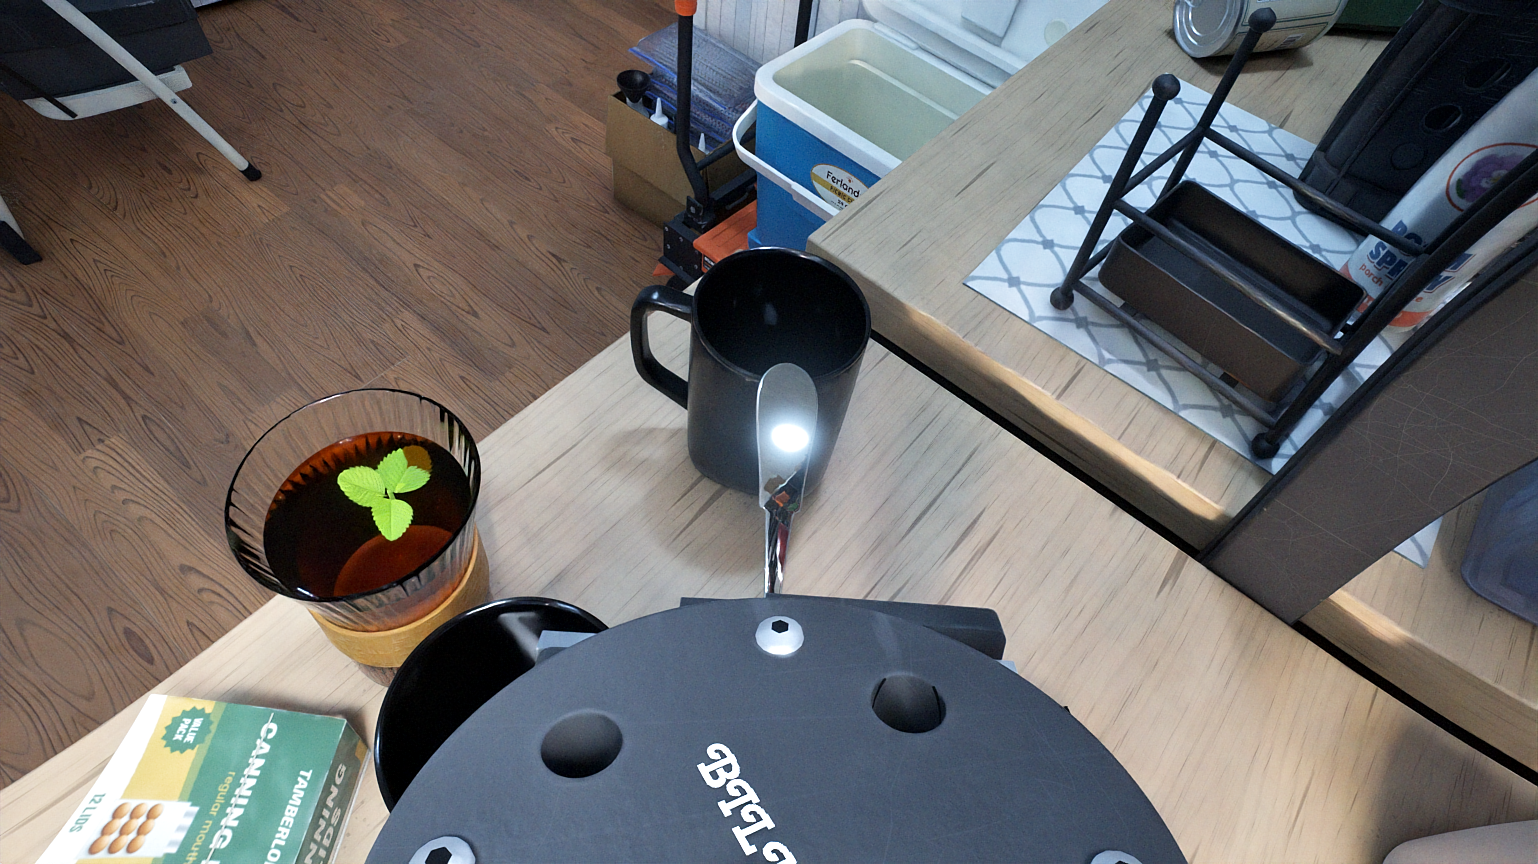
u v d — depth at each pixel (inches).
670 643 3.13
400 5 91.40
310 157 75.58
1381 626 17.32
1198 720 15.48
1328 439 14.34
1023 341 20.65
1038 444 21.84
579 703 2.87
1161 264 21.23
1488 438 12.65
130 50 64.07
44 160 71.59
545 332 66.44
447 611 12.81
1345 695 16.07
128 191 70.75
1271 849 14.28
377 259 69.12
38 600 50.49
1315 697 15.98
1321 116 28.36
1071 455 20.34
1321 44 31.28
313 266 67.98
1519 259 11.98
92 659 48.76
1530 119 18.53
